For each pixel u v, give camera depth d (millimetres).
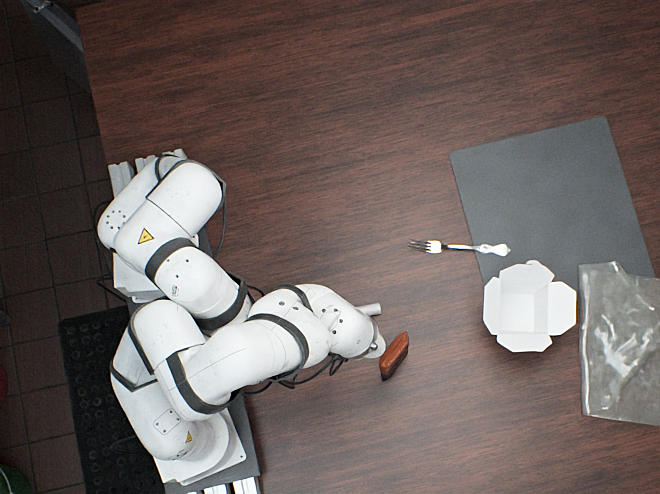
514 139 1563
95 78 1582
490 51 1596
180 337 999
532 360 1500
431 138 1567
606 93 1583
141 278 1396
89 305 2427
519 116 1575
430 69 1589
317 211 1543
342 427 1479
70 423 2372
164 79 1583
